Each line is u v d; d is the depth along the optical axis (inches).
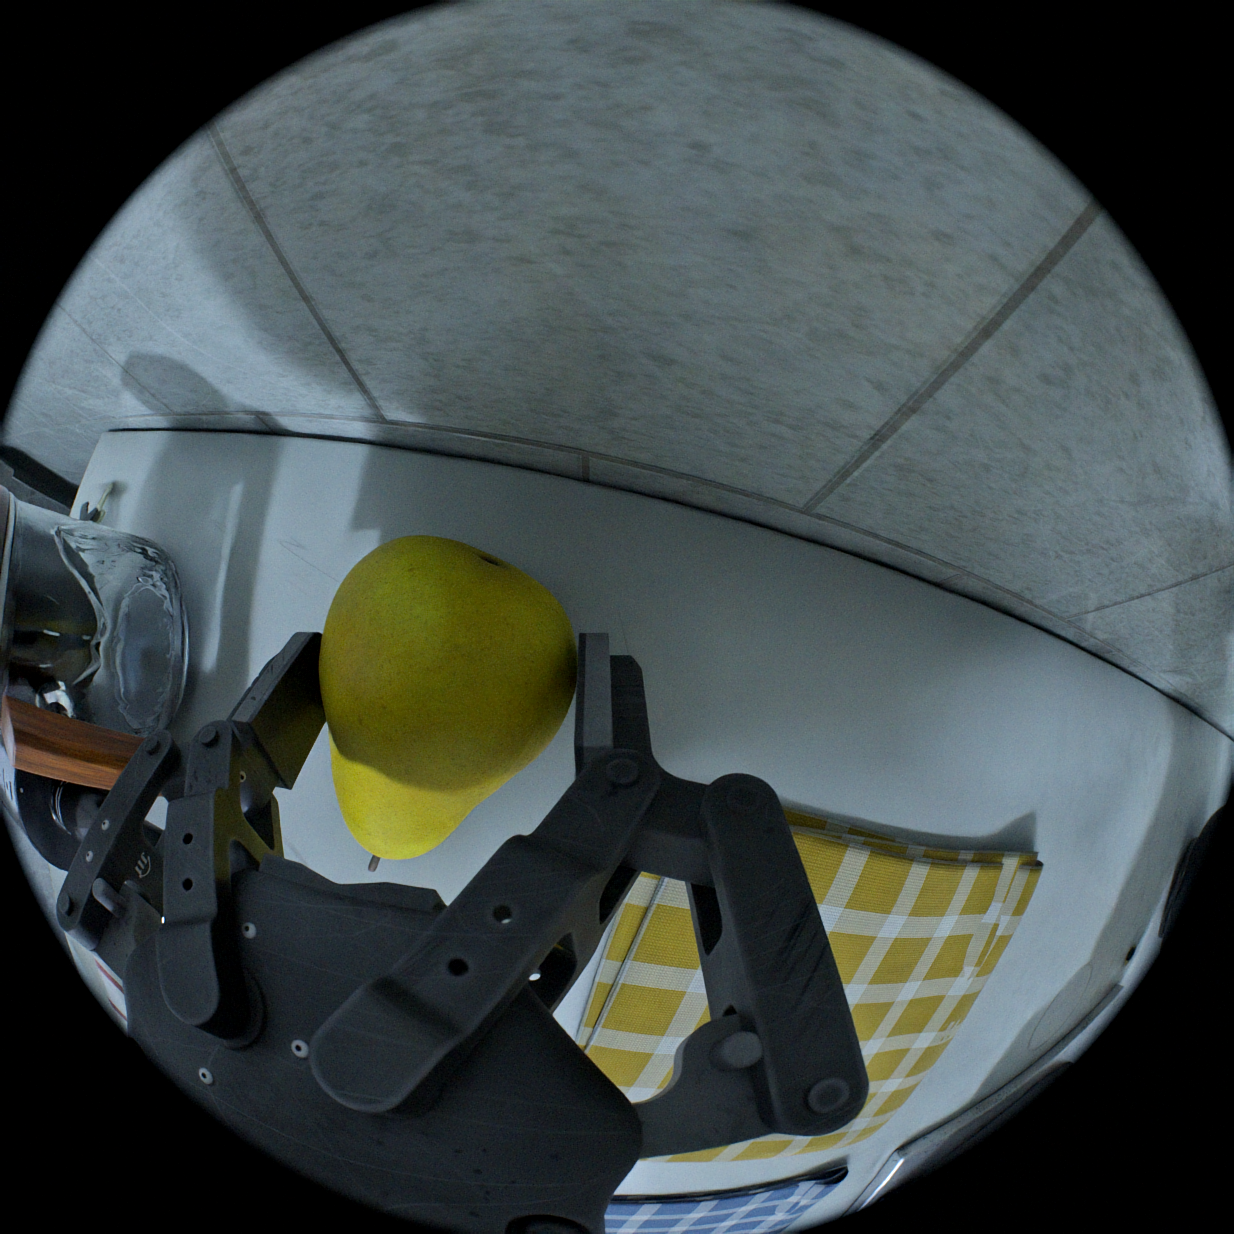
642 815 2.61
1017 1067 4.18
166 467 6.28
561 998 2.39
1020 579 5.34
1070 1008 4.49
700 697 5.94
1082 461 2.66
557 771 5.71
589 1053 4.71
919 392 3.12
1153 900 4.98
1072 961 4.92
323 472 6.31
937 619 6.26
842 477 4.84
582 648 4.04
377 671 3.25
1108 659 6.50
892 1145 3.94
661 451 5.46
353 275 3.05
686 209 2.19
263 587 5.95
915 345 2.66
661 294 3.05
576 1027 5.00
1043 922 5.25
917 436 3.67
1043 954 5.07
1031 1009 4.72
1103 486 2.73
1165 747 6.02
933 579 6.54
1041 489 3.40
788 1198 3.43
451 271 3.06
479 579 3.78
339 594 3.73
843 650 6.12
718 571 6.24
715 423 4.62
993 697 6.08
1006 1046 4.50
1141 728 6.09
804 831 5.44
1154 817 5.62
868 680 6.06
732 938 1.98
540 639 3.87
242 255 2.47
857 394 3.48
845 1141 3.88
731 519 6.40
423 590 3.47
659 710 5.89
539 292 3.25
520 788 5.65
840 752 5.87
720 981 2.09
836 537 6.33
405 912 1.99
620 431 5.23
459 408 5.35
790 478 5.23
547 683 3.90
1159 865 5.26
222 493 6.20
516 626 3.71
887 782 5.80
